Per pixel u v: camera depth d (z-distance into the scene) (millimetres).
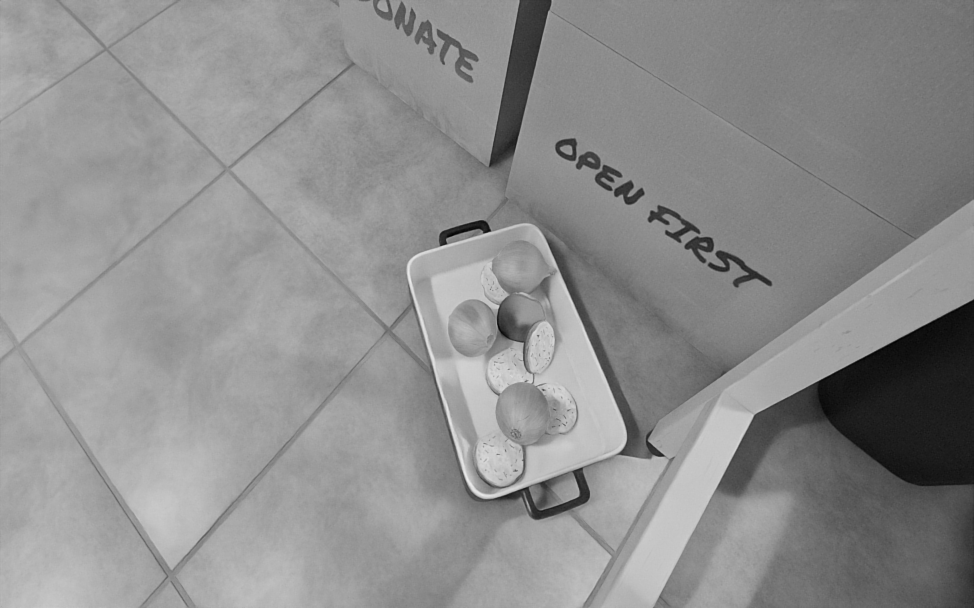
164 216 923
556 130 747
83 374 802
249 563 690
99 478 738
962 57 386
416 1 832
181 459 747
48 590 680
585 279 860
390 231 904
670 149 630
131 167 969
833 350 427
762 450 743
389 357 808
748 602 665
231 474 738
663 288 781
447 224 908
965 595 665
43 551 699
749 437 750
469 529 704
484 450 725
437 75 905
